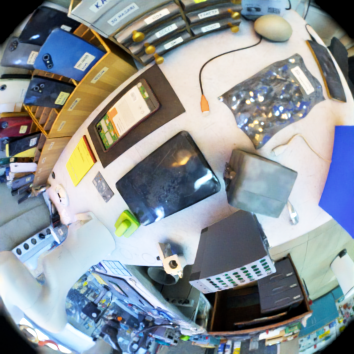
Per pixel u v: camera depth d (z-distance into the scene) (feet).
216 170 0.716
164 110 0.689
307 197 0.581
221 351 1.525
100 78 0.545
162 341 1.868
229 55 0.493
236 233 0.572
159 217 0.880
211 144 0.684
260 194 0.362
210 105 0.623
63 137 0.879
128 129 0.762
